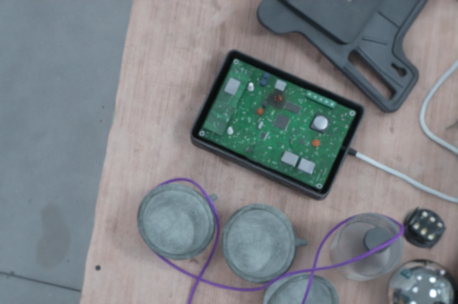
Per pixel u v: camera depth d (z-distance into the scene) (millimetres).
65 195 2338
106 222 1504
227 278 1489
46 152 2356
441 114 1533
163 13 1561
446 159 1521
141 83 1541
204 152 1522
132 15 1560
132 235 1500
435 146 1524
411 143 1525
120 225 1503
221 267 1492
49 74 2388
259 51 1550
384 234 1302
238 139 1486
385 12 1519
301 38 1554
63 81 2385
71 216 2329
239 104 1495
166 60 1547
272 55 1549
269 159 1480
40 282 2303
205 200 1469
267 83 1500
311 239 1499
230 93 1482
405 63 1519
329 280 1489
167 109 1534
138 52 1550
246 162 1469
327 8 1474
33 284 2302
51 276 2305
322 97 1485
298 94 1497
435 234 1466
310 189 1510
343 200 1510
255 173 1517
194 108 1534
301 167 1465
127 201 1509
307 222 1504
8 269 2308
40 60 2394
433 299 1386
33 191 2339
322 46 1498
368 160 1508
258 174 1517
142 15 1560
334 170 1513
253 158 1481
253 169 1490
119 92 1539
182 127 1529
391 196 1511
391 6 1522
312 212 1506
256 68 1504
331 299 1441
